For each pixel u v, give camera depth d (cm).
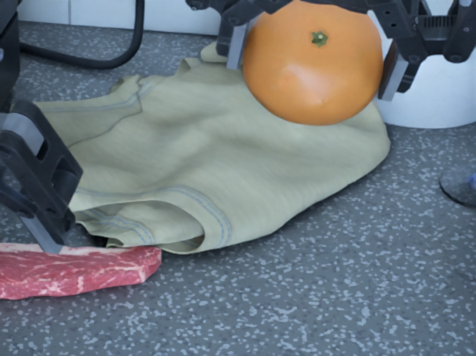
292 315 71.7
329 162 84.7
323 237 78.8
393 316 72.2
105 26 104.2
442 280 75.5
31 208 63.1
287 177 81.2
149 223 75.8
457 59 62.7
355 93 64.8
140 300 72.2
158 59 99.7
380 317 72.0
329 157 85.4
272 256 76.7
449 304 73.4
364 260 76.9
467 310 73.0
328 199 82.8
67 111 90.9
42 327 69.7
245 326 70.6
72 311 71.0
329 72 64.2
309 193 80.5
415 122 91.8
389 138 90.4
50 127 60.3
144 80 89.9
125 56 97.1
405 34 61.1
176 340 69.3
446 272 76.2
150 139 86.7
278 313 71.8
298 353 68.8
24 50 98.8
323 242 78.4
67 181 62.4
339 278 75.1
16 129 58.4
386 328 71.2
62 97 93.3
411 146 89.5
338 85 64.3
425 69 89.9
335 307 72.6
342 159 85.1
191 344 69.0
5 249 74.2
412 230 80.1
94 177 80.3
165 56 100.2
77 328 69.7
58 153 61.1
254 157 81.6
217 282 74.1
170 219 76.2
